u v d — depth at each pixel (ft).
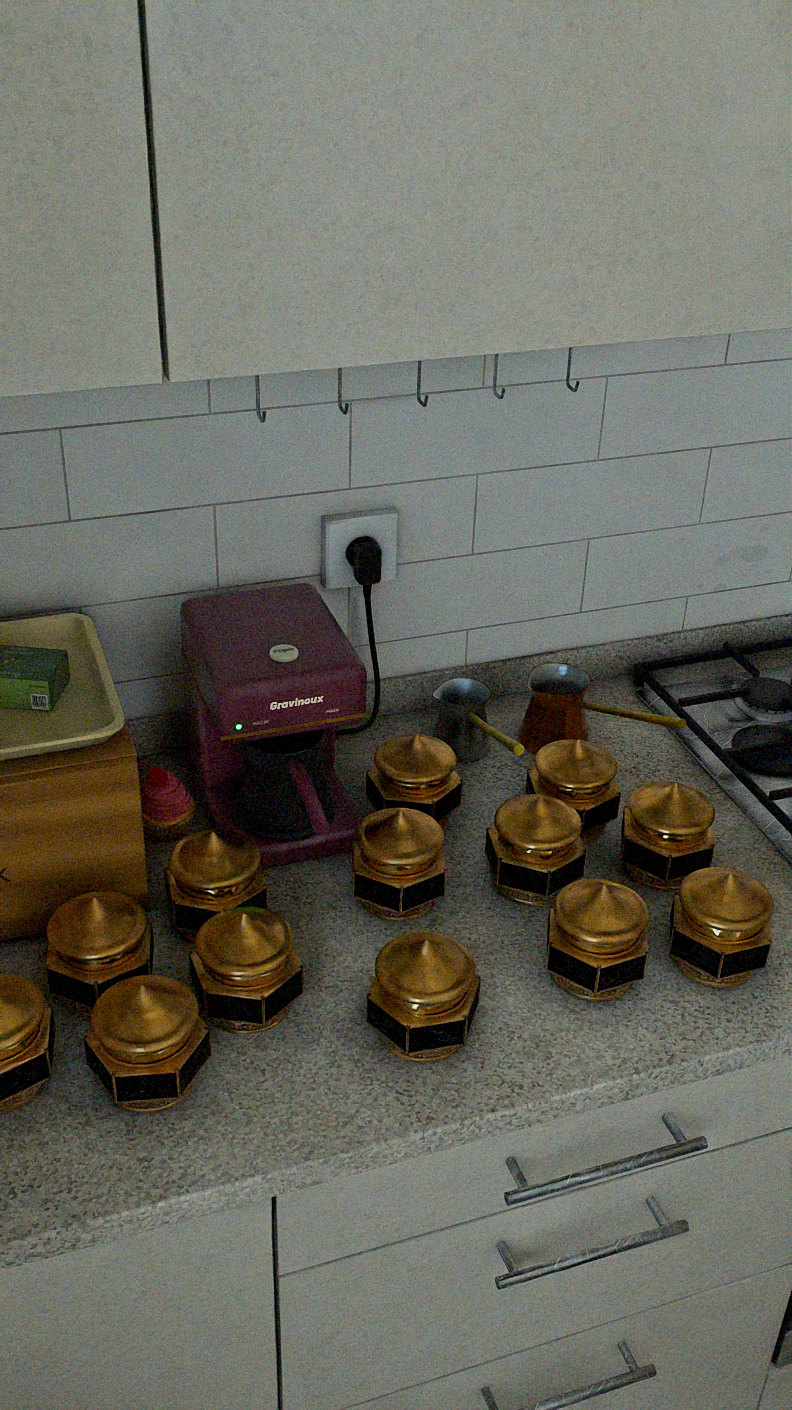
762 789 5.106
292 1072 3.899
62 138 3.014
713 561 5.654
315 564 5.022
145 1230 3.550
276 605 4.675
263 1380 4.258
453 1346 4.527
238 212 3.226
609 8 3.271
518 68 3.272
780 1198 4.744
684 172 3.556
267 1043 3.989
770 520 5.643
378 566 4.935
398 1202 4.017
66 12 2.890
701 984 4.249
